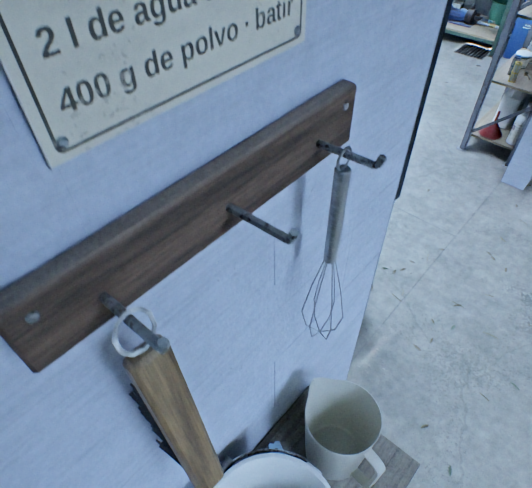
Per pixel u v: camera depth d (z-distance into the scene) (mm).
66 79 234
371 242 834
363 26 442
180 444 407
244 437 829
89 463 455
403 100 613
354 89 447
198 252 379
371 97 534
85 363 371
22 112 232
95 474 475
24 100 223
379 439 919
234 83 342
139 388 332
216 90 331
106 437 455
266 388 783
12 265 272
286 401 935
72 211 286
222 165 354
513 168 2851
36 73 222
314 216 576
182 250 360
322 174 535
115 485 523
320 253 662
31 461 381
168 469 624
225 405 672
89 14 227
